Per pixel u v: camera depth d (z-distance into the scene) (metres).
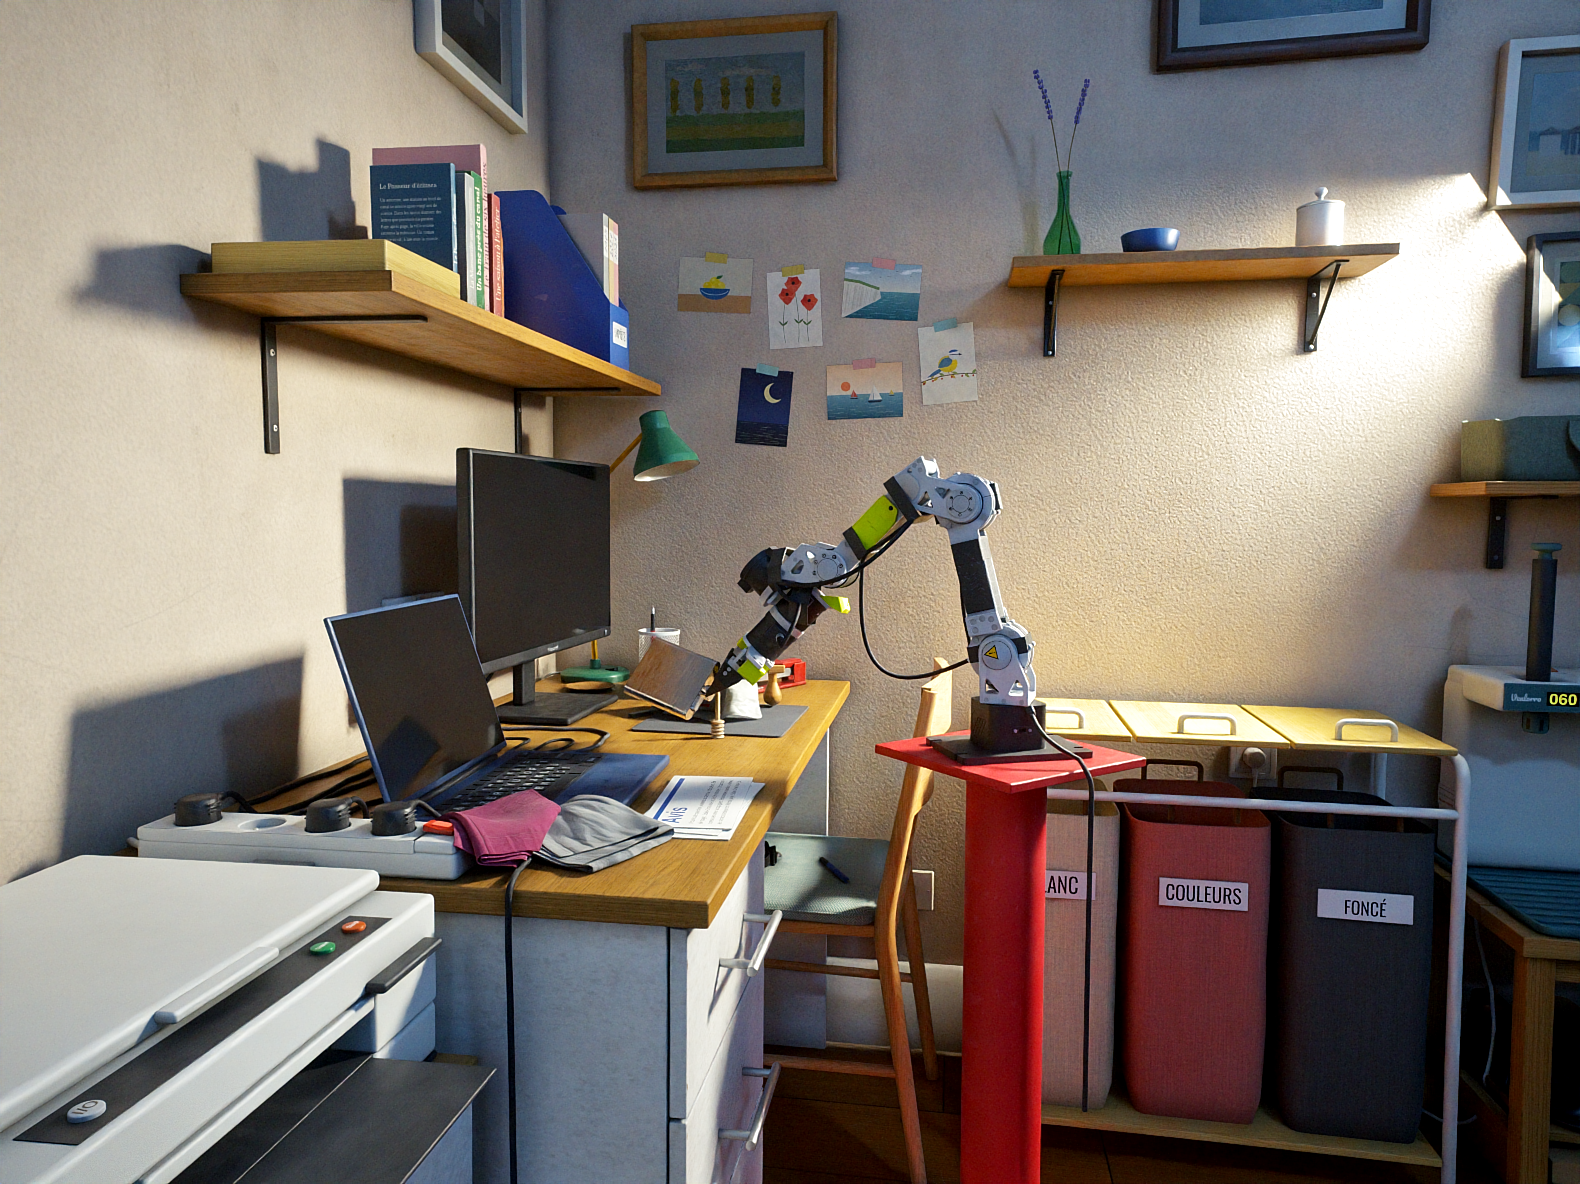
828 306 2.067
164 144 1.119
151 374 1.103
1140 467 1.999
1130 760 1.338
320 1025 0.749
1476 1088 1.772
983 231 2.012
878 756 2.115
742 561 2.129
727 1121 1.114
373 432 1.511
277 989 0.727
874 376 2.062
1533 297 1.858
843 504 2.090
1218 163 1.941
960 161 2.010
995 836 1.345
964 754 1.321
